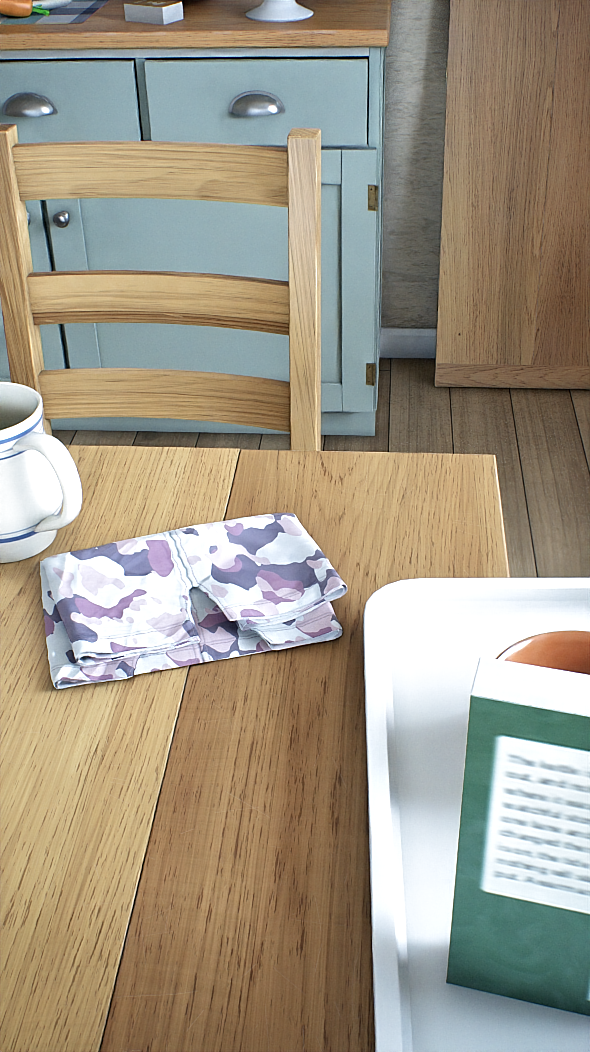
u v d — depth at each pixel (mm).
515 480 2391
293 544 903
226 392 1381
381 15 2116
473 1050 552
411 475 1007
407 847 655
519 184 2518
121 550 900
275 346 2387
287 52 2068
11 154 1266
